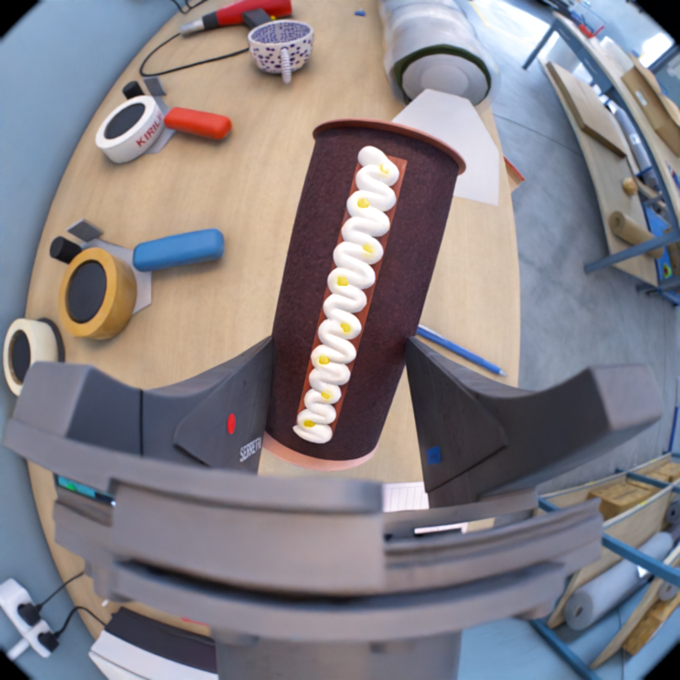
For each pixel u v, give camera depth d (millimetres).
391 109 370
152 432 51
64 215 332
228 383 89
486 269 361
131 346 331
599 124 1136
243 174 351
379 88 372
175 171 346
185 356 335
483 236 364
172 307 337
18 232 270
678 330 1420
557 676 345
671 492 763
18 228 267
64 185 334
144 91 352
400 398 346
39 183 284
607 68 621
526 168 1367
